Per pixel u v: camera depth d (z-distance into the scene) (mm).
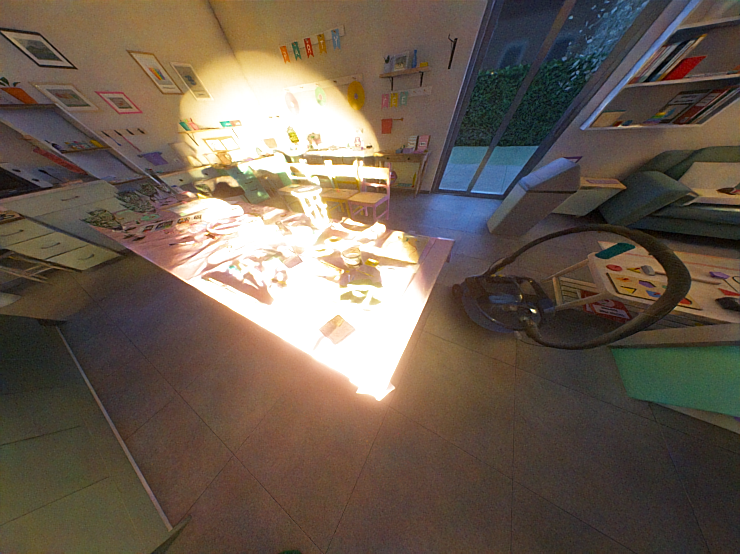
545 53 1437
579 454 709
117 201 1881
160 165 2249
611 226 542
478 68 1663
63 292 1675
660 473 661
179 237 970
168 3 1799
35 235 1516
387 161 2506
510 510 624
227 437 820
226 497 688
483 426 789
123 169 2021
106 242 1946
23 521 492
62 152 1566
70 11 1462
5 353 925
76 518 537
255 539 615
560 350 1002
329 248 748
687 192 1302
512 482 670
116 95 1789
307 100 2455
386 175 1757
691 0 1057
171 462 771
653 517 595
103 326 1345
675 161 1501
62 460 643
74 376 1039
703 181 1413
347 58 1916
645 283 829
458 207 2467
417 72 1752
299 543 603
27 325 1176
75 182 1660
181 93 2116
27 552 453
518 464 701
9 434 644
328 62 2011
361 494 672
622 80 1348
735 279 817
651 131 1515
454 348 1049
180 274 724
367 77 1982
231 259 779
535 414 808
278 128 3040
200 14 1985
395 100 2027
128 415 910
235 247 852
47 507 532
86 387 1008
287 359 1067
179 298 1512
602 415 790
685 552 547
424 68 1666
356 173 1912
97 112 1752
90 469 654
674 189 1321
